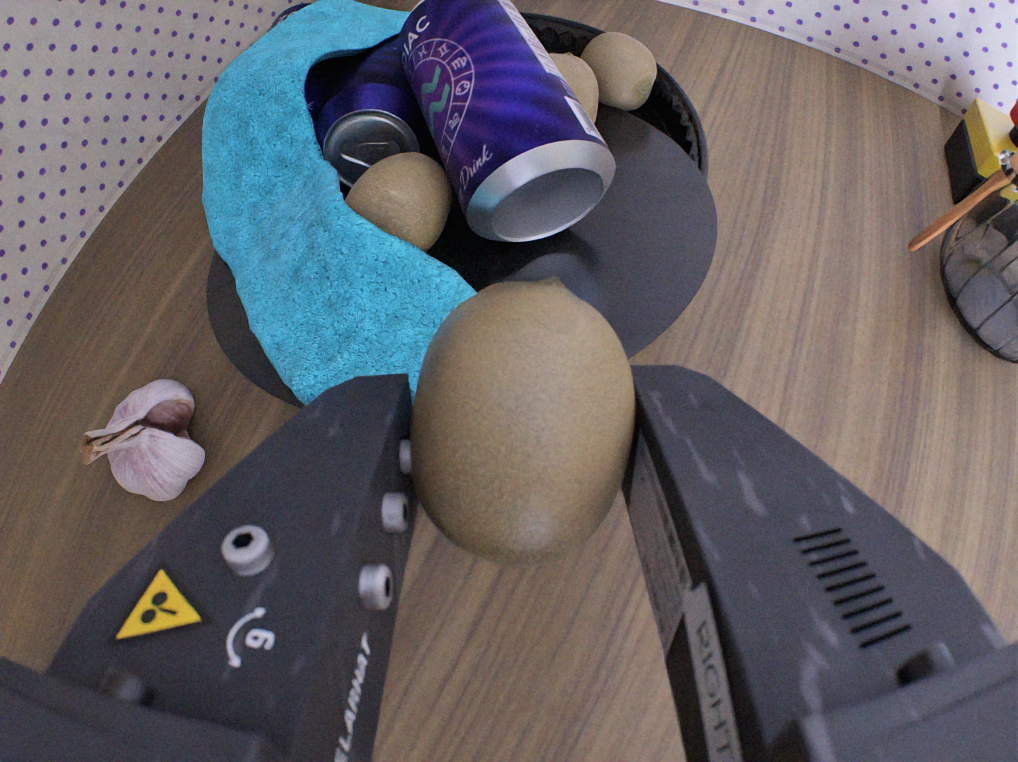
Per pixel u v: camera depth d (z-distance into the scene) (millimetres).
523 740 170
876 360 214
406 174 173
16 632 194
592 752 165
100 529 216
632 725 168
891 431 200
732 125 281
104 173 296
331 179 195
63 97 235
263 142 215
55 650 190
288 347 180
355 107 198
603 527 200
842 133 275
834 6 275
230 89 206
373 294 176
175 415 215
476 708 176
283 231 205
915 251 236
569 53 221
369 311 177
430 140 221
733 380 218
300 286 185
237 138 214
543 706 175
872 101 289
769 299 232
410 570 200
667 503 69
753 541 55
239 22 342
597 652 181
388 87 200
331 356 174
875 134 275
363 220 172
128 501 221
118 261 289
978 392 201
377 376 96
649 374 92
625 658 179
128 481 193
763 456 69
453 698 178
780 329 226
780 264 239
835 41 301
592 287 192
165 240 289
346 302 179
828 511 57
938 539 178
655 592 73
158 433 194
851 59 306
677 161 238
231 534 55
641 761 162
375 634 64
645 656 178
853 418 205
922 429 198
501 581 196
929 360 211
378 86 199
